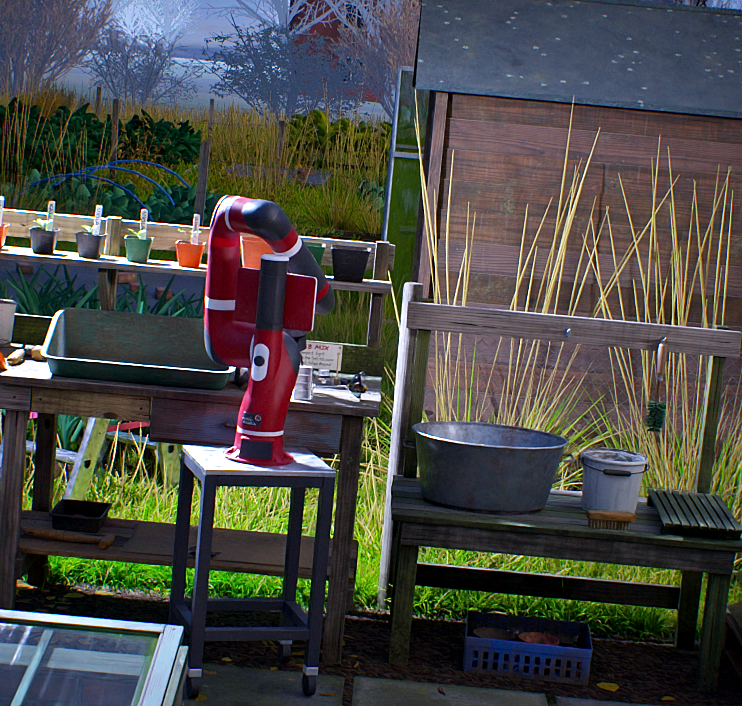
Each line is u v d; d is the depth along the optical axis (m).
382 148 32.401
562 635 6.069
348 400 5.756
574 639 6.046
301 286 5.368
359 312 13.261
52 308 9.946
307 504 7.594
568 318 6.195
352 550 6.170
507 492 5.849
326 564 5.412
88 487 7.125
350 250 6.047
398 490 6.094
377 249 6.207
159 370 5.682
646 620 6.456
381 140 30.750
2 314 6.129
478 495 5.848
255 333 5.392
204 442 5.716
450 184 7.422
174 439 5.716
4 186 17.145
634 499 6.011
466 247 7.818
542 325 6.199
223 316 5.493
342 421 5.699
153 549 5.946
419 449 5.940
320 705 5.406
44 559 6.346
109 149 27.373
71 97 33.280
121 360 6.077
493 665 5.869
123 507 7.343
